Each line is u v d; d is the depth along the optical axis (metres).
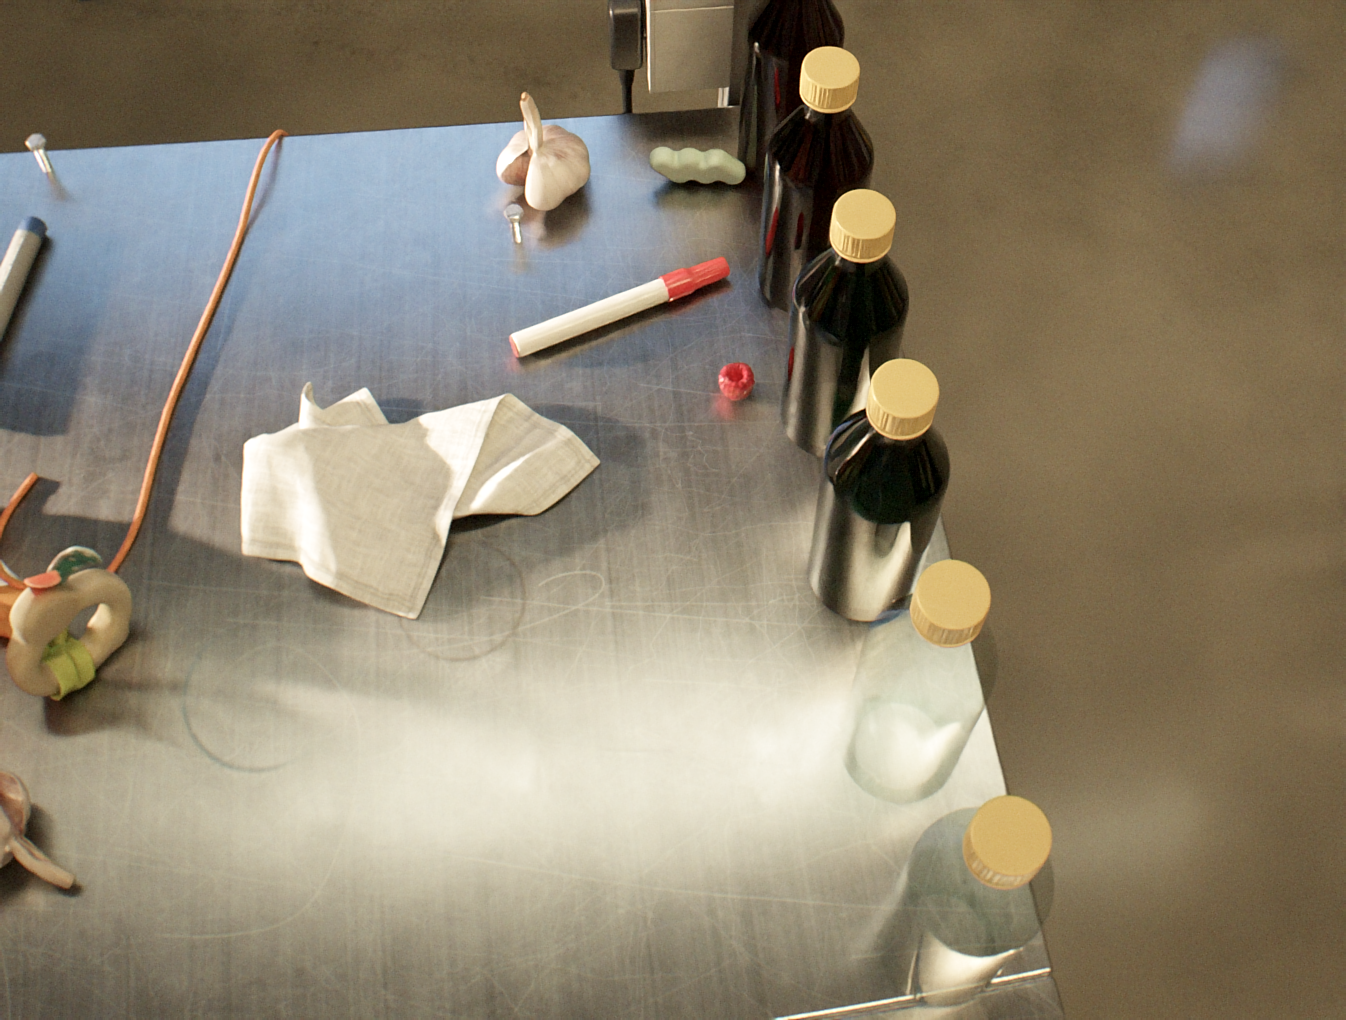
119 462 0.742
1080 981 1.328
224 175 0.888
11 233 0.834
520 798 0.651
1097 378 1.846
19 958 0.554
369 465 0.746
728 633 0.724
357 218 0.878
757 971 0.608
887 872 0.647
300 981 0.575
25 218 0.826
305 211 0.877
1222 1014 1.313
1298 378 1.877
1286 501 1.745
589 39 2.165
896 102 2.147
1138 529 1.699
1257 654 1.599
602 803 0.654
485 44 2.133
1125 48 2.282
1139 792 1.473
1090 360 1.864
